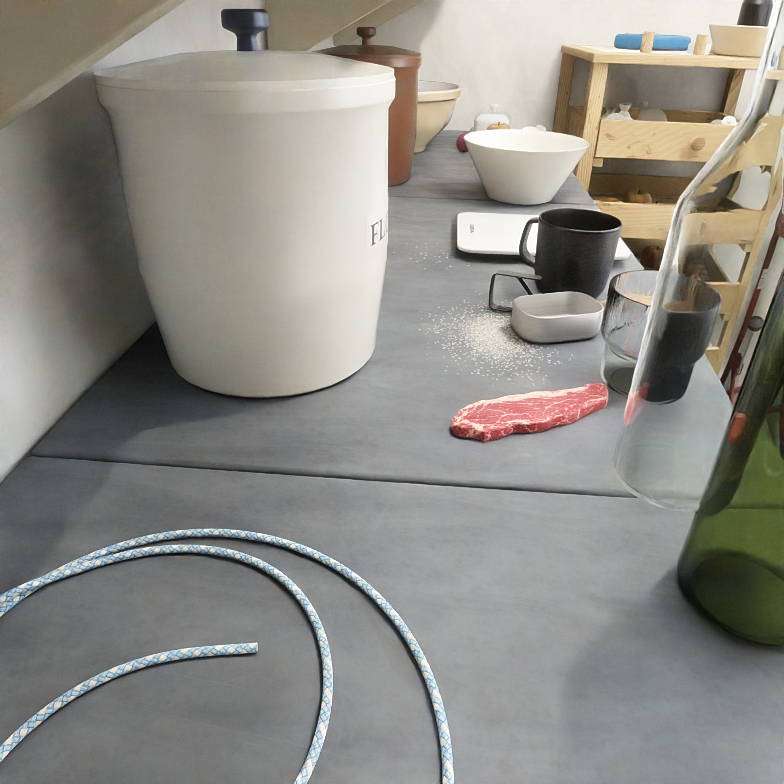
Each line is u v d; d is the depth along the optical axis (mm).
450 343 590
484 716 276
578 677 293
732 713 277
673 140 1259
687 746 265
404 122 1064
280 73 382
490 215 903
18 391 433
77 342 503
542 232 654
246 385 489
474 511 392
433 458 438
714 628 317
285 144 393
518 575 347
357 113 412
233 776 252
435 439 457
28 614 318
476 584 342
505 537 373
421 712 278
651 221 1349
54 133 455
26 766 253
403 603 330
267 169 397
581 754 262
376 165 454
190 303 452
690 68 1558
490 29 1555
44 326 459
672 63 1179
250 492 404
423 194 1074
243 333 459
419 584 341
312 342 478
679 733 270
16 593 320
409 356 567
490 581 343
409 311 652
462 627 317
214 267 429
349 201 439
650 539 372
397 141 1070
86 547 360
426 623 319
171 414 480
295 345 473
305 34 934
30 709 274
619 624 319
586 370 549
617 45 1359
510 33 1555
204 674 292
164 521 380
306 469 426
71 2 273
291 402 498
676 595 336
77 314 501
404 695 285
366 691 286
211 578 342
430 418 481
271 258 428
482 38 1567
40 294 451
